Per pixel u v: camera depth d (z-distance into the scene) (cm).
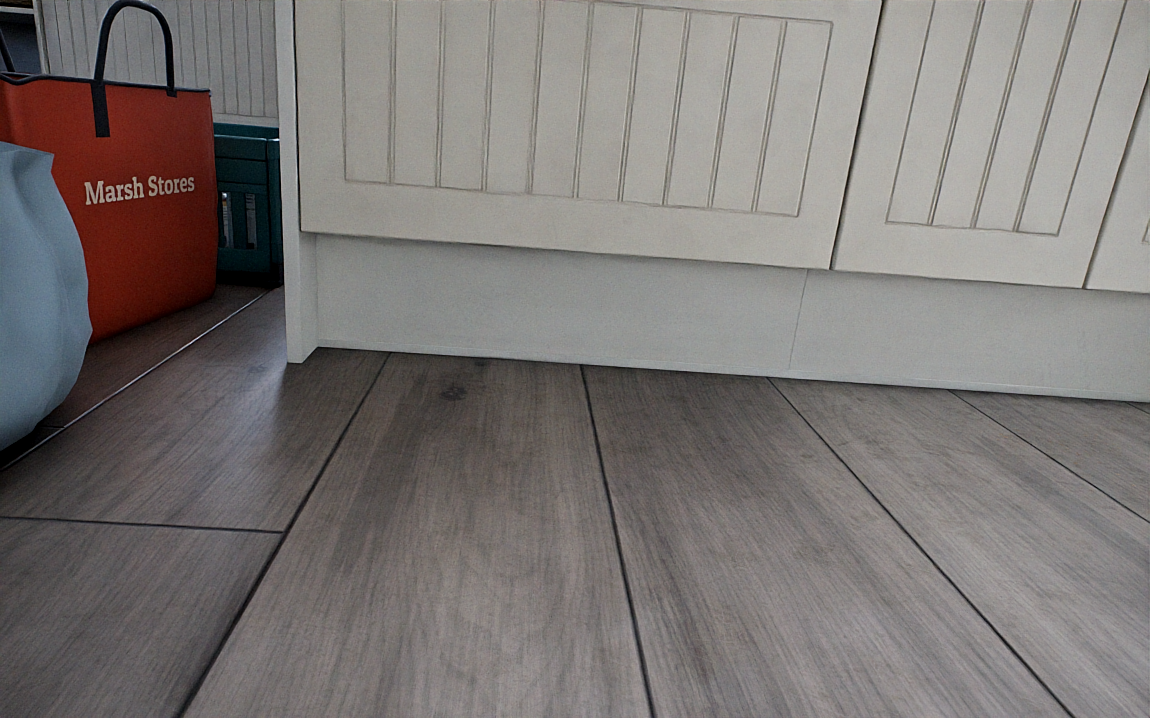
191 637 43.1
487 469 66.2
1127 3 78.2
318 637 43.9
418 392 82.8
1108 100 81.3
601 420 79.2
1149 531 64.9
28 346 59.0
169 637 43.0
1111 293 95.7
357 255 91.9
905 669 45.3
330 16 76.8
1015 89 80.7
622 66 79.0
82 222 83.3
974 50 79.3
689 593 50.9
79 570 48.2
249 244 125.1
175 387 78.7
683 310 95.1
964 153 82.7
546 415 79.3
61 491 57.2
